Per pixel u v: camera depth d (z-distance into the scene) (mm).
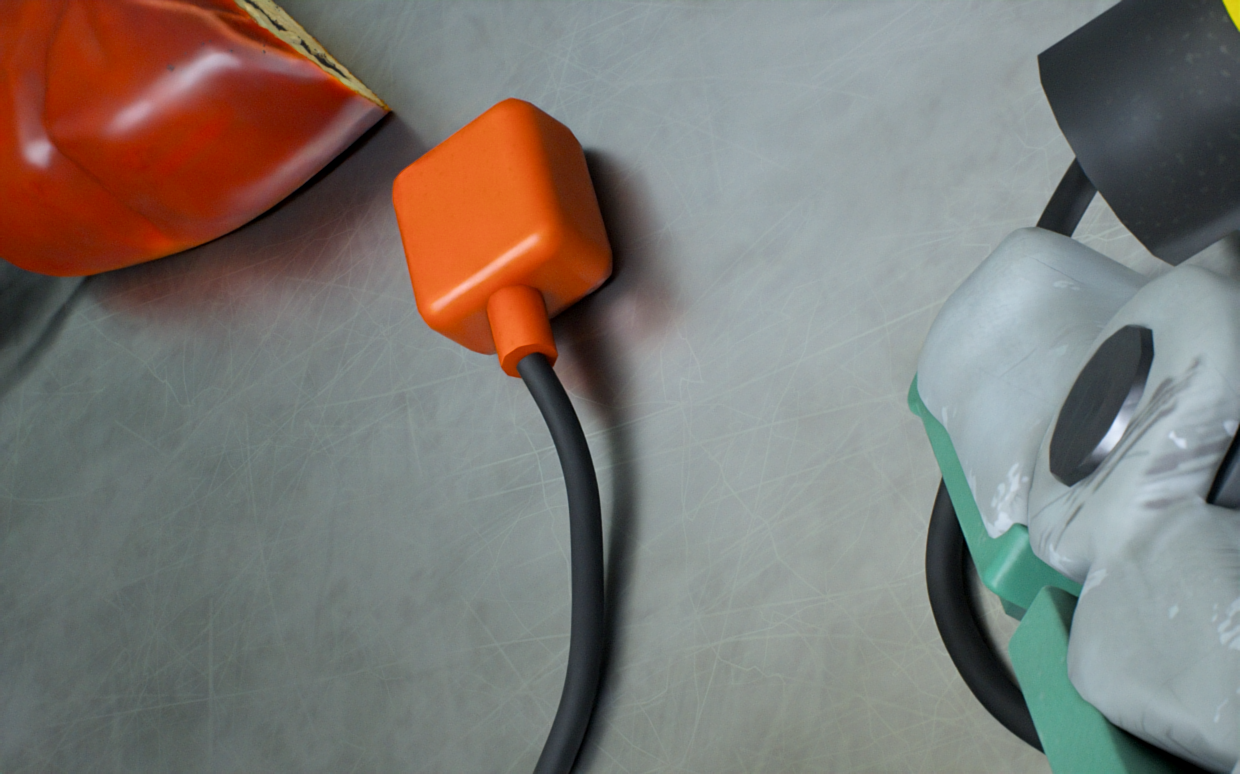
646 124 530
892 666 450
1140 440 113
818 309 487
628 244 522
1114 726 106
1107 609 109
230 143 564
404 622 523
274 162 568
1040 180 467
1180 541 110
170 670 559
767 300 495
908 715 445
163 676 560
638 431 503
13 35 586
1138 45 402
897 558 457
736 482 485
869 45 502
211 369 585
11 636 595
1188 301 116
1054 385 130
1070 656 111
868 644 455
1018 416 131
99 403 605
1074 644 111
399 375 548
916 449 463
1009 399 133
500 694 501
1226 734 97
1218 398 112
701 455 492
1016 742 430
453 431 533
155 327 602
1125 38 404
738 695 467
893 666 450
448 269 515
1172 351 114
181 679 556
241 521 562
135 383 600
